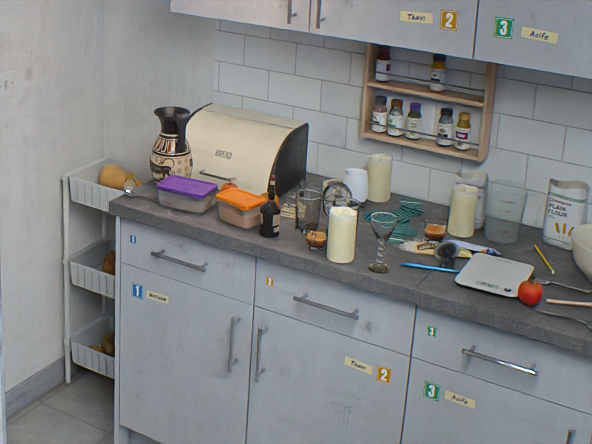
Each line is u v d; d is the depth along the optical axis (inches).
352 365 115.27
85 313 166.69
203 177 134.89
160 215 126.40
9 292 150.70
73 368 165.92
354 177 126.95
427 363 109.09
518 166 120.35
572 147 115.64
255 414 125.90
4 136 143.53
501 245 116.05
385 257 113.87
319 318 116.70
